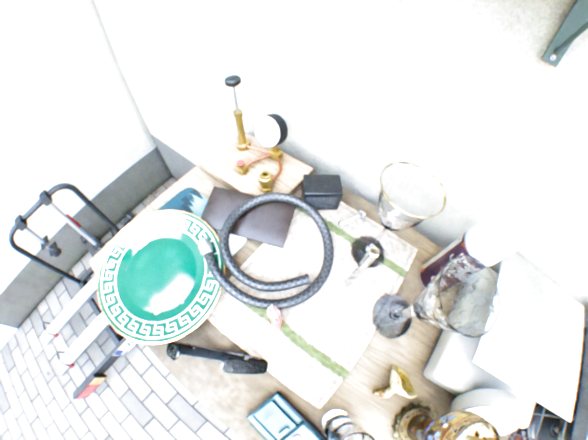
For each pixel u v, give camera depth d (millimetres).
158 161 1487
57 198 988
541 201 258
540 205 262
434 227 461
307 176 460
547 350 208
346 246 443
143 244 437
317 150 541
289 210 455
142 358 1006
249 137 588
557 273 291
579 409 162
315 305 385
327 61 360
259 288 384
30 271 976
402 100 329
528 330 230
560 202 233
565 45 117
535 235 295
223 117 689
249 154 554
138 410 853
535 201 266
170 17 484
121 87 995
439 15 205
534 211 276
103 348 1007
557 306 241
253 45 423
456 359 279
